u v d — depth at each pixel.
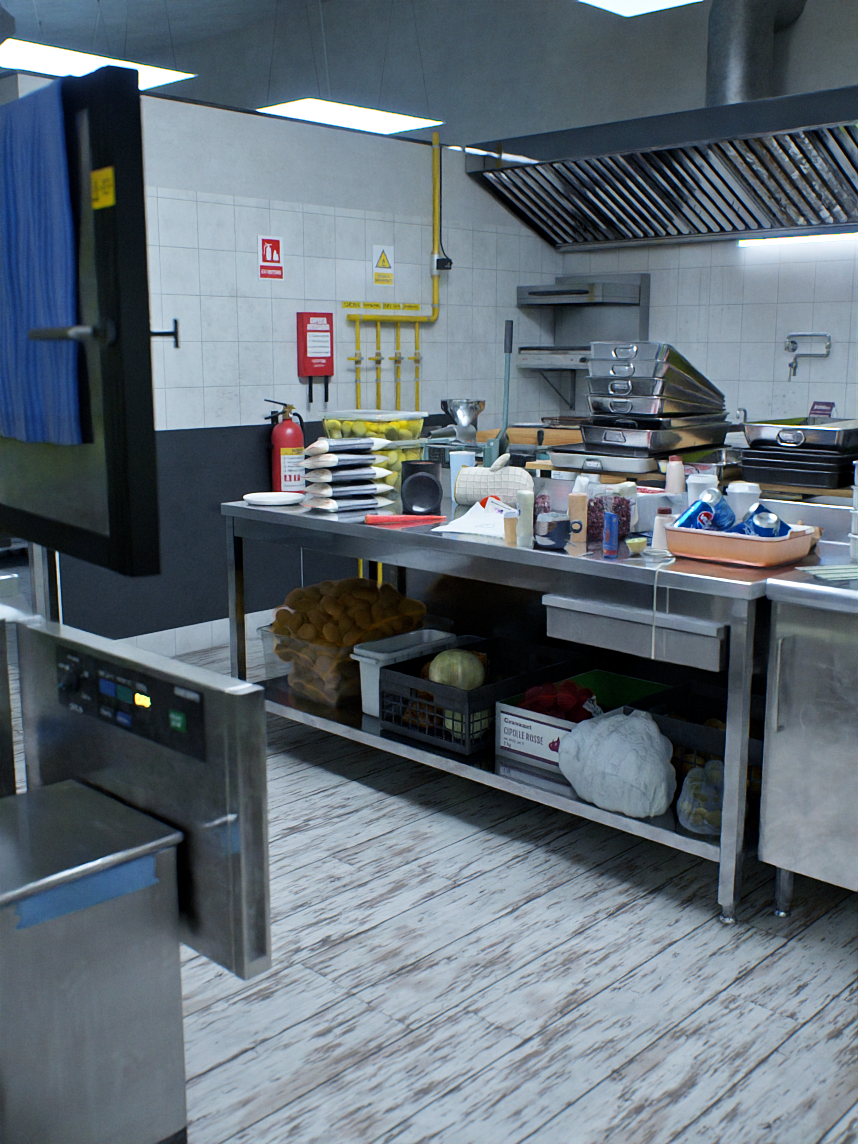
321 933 2.825
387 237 5.973
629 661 3.873
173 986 2.006
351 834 3.398
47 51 5.997
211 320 5.271
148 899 1.946
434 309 6.207
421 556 3.435
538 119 8.215
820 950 2.747
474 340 6.539
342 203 5.733
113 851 1.902
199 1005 2.516
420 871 3.159
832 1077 2.270
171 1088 2.031
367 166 5.818
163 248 5.049
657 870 3.166
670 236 6.345
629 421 3.856
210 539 5.418
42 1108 1.849
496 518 3.637
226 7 9.650
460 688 3.525
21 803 2.101
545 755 3.374
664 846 3.318
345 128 5.677
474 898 3.005
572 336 6.910
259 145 5.339
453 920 2.890
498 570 3.235
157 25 10.194
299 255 5.583
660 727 3.263
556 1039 2.394
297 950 2.746
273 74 10.049
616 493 3.309
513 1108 2.177
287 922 2.879
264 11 9.765
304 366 5.624
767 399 6.219
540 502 3.234
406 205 6.040
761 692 3.552
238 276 5.347
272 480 5.559
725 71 5.594
